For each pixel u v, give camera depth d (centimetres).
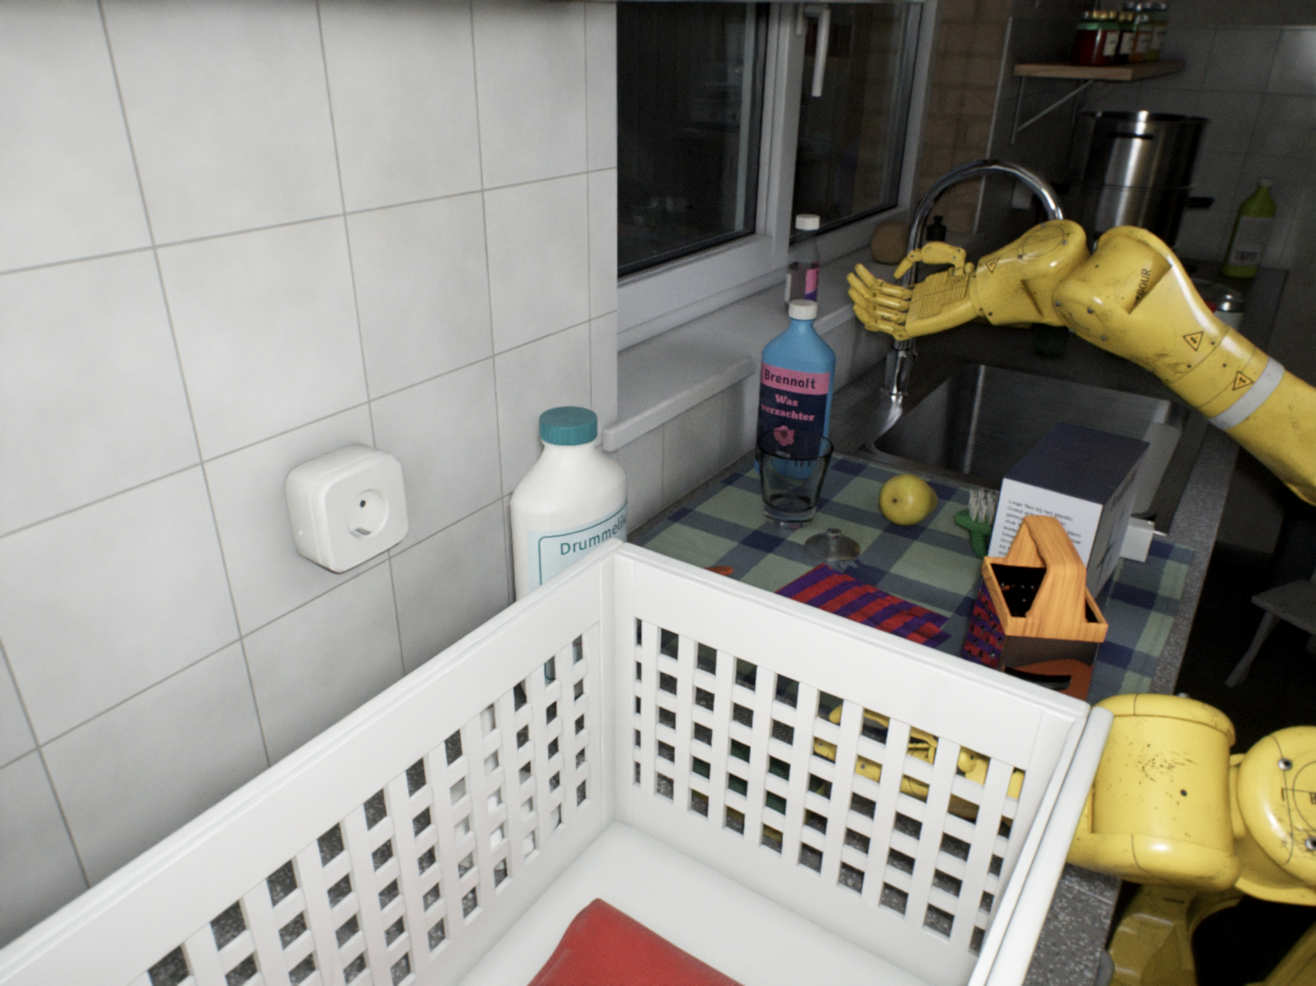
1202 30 249.8
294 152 65.9
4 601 57.5
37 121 52.3
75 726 63.5
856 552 113.7
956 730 53.9
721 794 67.0
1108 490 80.9
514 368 91.8
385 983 55.1
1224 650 254.6
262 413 69.3
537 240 89.7
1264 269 260.0
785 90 148.2
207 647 70.7
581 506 80.4
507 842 62.5
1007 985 35.6
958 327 203.4
